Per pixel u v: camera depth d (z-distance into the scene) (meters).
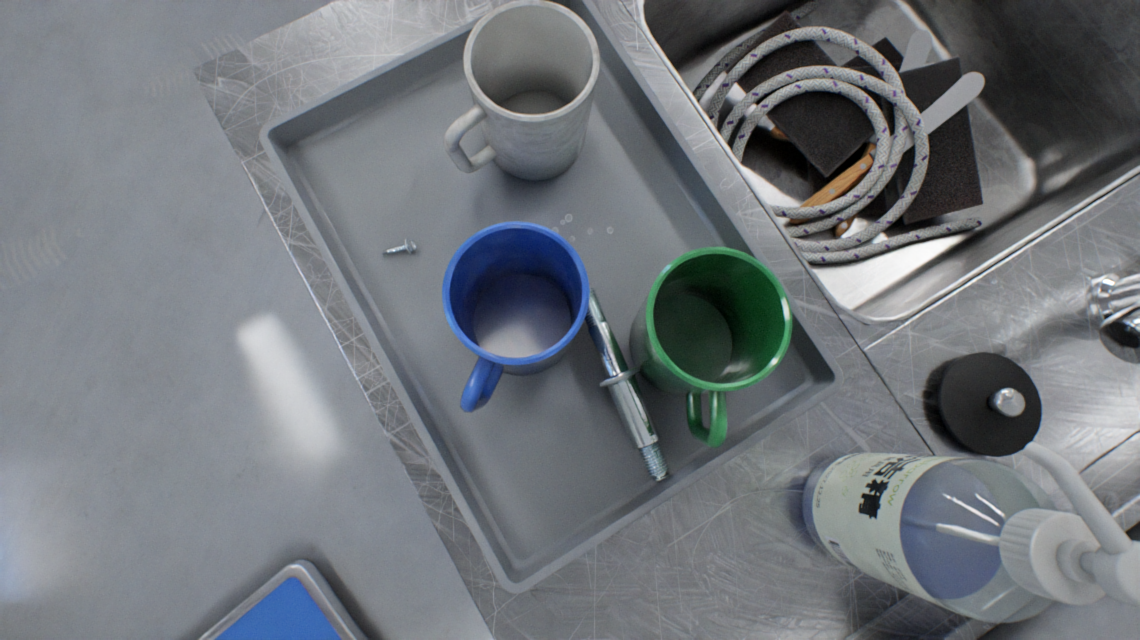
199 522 1.205
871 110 0.602
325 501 1.220
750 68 0.618
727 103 0.676
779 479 0.424
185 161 1.353
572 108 0.367
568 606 0.404
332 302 0.440
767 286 0.356
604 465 0.420
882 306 0.565
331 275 0.443
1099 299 0.451
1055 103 0.615
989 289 0.456
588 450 0.422
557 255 0.372
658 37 0.598
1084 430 0.437
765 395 0.433
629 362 0.435
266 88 0.471
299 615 1.115
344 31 0.483
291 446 1.239
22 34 1.403
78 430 1.233
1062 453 0.433
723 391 0.337
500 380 0.430
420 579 1.196
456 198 0.456
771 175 0.660
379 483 1.230
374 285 0.441
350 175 0.457
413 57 0.447
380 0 0.489
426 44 0.449
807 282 0.453
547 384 0.430
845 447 0.430
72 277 1.295
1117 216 0.470
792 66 0.613
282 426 1.246
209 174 1.349
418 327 0.436
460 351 0.433
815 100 0.618
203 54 1.406
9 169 1.338
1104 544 0.220
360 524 1.213
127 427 1.237
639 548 0.412
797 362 0.438
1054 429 0.436
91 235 1.314
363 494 1.225
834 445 0.430
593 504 0.415
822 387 0.413
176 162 1.352
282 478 1.226
